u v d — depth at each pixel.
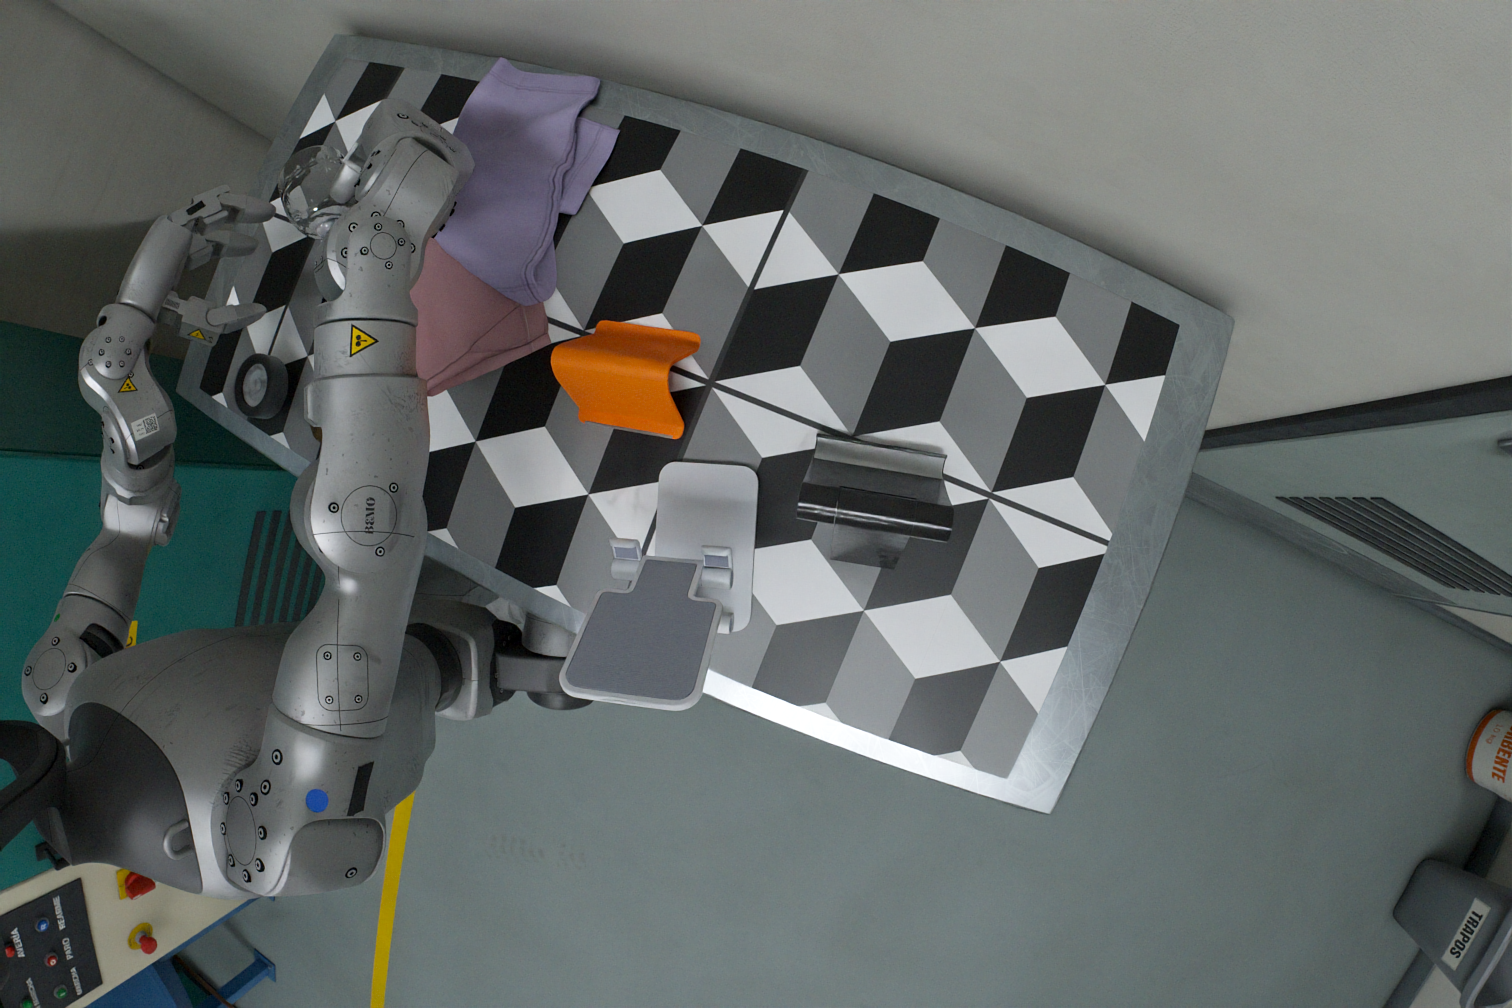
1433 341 0.380
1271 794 1.310
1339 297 0.405
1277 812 1.308
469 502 0.486
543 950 1.293
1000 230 0.497
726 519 0.478
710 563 0.385
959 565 0.484
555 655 0.629
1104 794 1.314
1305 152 0.293
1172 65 0.285
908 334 0.492
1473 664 1.321
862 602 0.483
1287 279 0.423
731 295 0.494
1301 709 1.320
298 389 0.491
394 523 0.284
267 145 1.233
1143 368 0.491
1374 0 0.179
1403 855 1.295
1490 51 0.161
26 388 0.496
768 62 0.435
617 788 1.316
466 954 1.289
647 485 0.487
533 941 1.294
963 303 0.493
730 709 1.325
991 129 0.421
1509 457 0.431
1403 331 0.394
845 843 1.311
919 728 0.478
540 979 1.288
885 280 0.494
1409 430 0.507
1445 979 1.118
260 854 0.205
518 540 0.485
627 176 0.499
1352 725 1.317
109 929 0.498
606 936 1.297
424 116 0.358
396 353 0.287
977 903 1.302
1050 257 0.496
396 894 1.296
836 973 1.293
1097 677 0.481
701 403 0.490
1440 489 0.590
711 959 1.295
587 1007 1.284
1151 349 0.492
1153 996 1.283
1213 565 1.338
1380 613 1.330
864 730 0.478
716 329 0.492
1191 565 1.338
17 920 0.308
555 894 1.302
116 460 0.291
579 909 1.300
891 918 1.301
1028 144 0.421
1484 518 0.588
